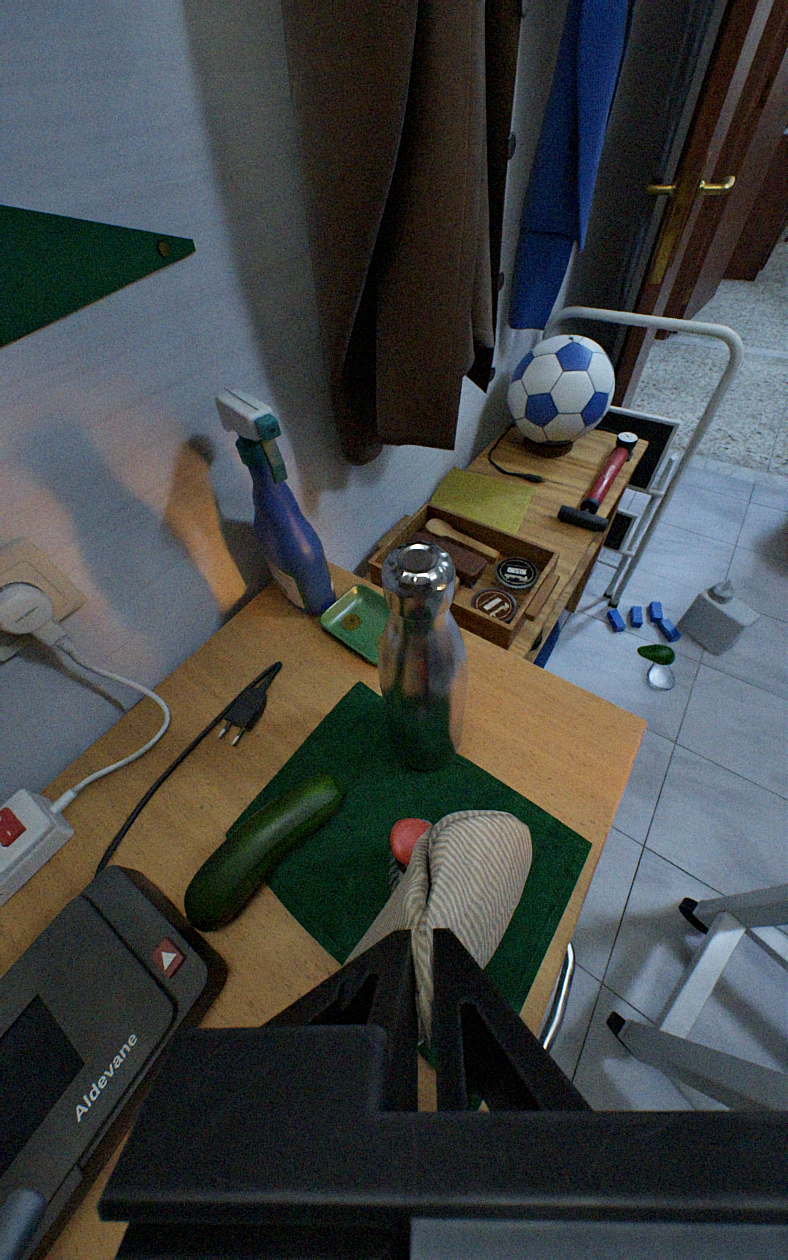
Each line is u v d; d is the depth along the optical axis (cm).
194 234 37.0
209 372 42.9
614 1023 82.0
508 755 42.8
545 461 100.0
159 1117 5.5
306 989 32.9
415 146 33.9
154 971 30.9
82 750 48.5
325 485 64.6
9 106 26.1
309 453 59.1
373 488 75.5
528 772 41.6
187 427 43.4
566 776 41.2
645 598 151.1
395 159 33.5
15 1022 29.3
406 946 9.5
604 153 97.7
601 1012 87.0
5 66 25.4
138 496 42.1
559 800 39.9
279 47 36.5
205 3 31.5
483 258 43.1
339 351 45.2
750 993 87.1
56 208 29.5
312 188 37.3
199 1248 5.1
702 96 126.7
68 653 40.1
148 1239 5.2
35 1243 23.6
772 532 166.5
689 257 248.0
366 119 31.7
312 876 37.1
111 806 42.5
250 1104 5.5
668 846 104.0
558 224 76.0
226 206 38.1
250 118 36.9
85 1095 26.7
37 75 26.5
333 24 29.5
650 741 120.0
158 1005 29.2
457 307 40.8
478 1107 28.3
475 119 33.4
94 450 37.4
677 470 108.4
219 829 40.5
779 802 108.2
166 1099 5.6
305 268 47.1
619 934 94.4
